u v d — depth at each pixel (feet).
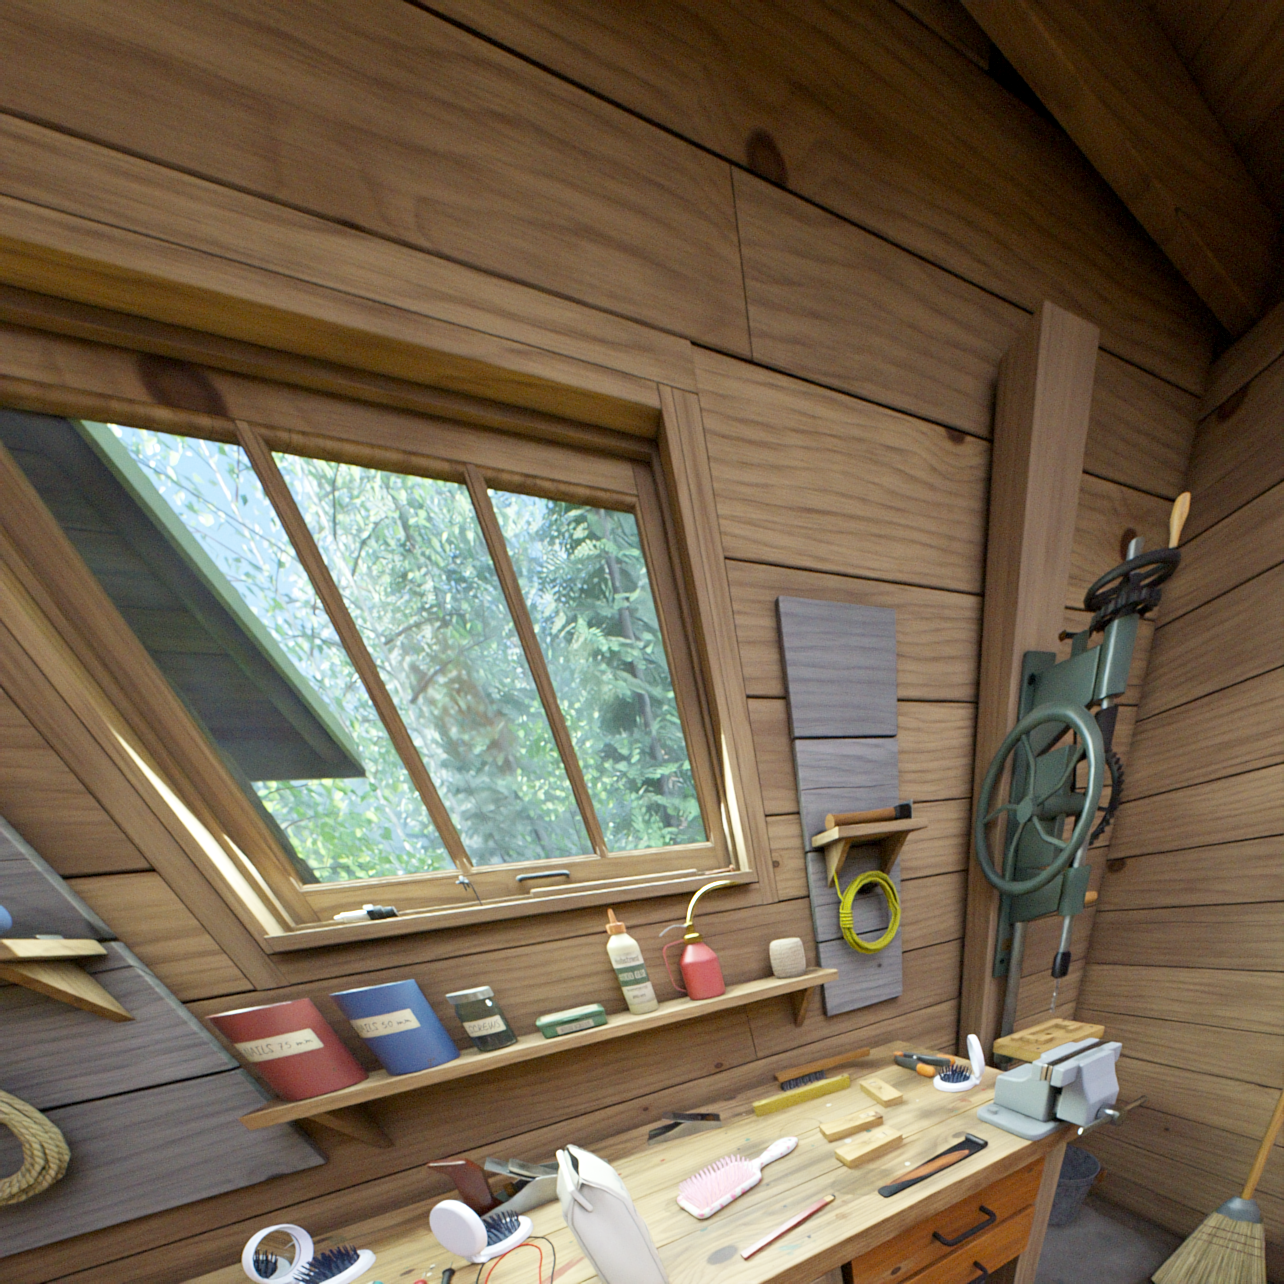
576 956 2.503
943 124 1.860
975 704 3.008
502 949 2.517
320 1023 1.945
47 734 1.484
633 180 1.573
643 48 1.479
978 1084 2.847
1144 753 3.778
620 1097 2.977
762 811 2.646
